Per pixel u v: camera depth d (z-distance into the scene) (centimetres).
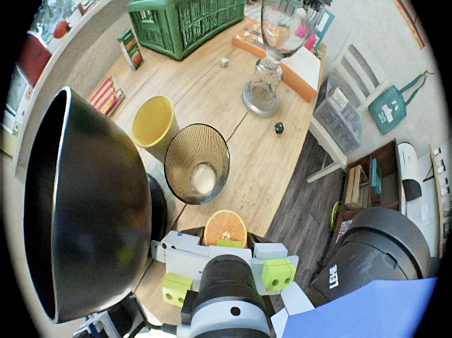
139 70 30.2
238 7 33.6
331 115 58.1
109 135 7.6
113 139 8.0
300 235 93.5
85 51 17.5
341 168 112.8
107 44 25.0
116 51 30.8
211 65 31.3
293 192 101.7
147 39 29.5
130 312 20.2
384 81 28.5
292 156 26.5
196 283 11.2
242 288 7.1
